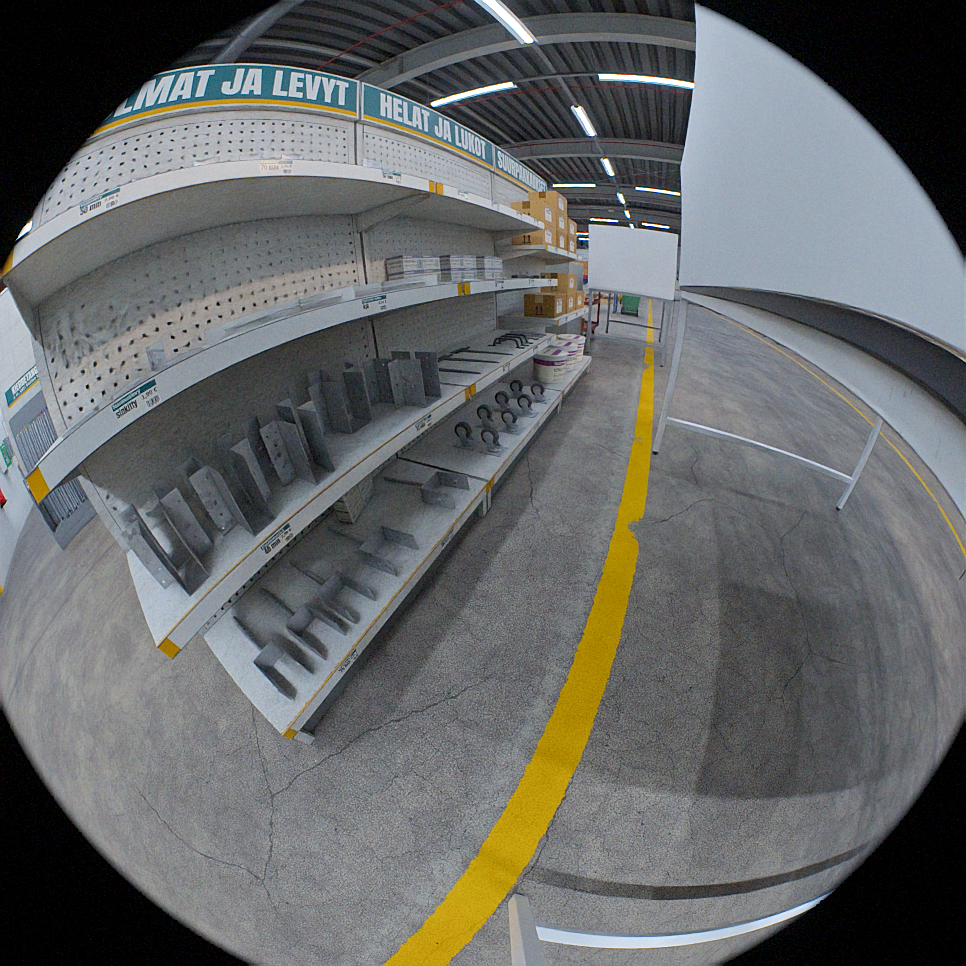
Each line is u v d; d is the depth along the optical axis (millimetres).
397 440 731
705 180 375
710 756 477
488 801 484
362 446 699
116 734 329
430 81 2546
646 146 4648
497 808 470
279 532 488
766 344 6146
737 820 303
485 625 870
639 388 2355
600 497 1298
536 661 773
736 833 272
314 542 941
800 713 463
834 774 240
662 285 2423
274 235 544
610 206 11892
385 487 1161
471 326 1555
